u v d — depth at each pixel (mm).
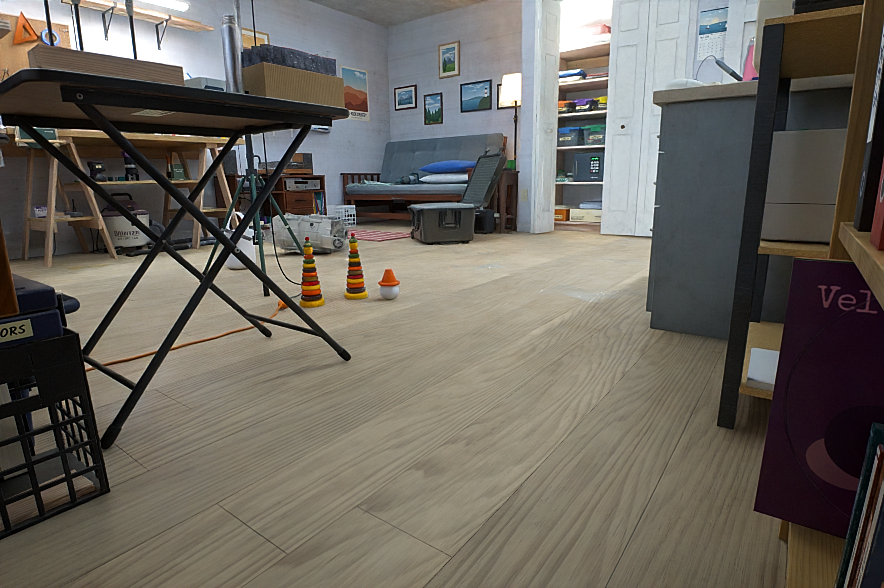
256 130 1298
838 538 540
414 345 1466
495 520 699
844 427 532
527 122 4513
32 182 3489
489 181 3837
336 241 3529
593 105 4722
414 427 973
